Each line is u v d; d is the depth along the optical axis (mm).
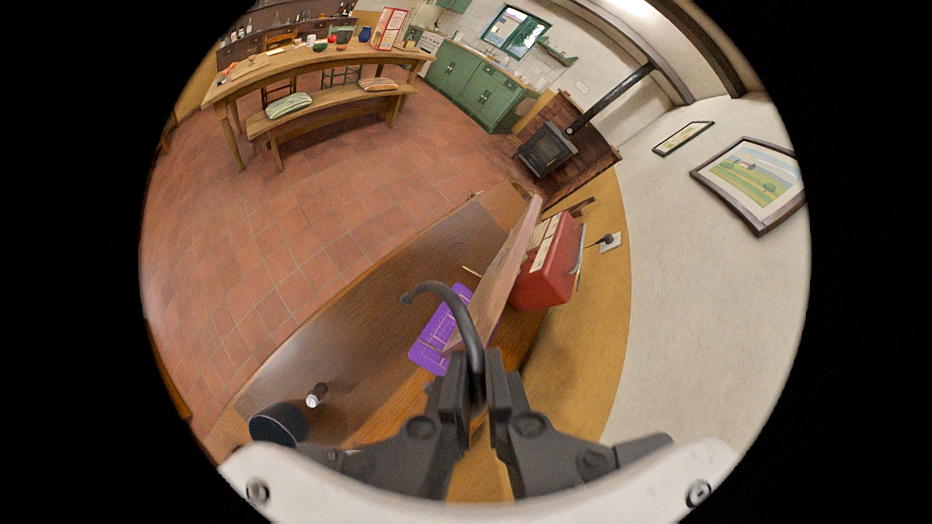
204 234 342
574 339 358
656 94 1025
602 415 168
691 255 220
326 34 803
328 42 516
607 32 765
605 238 530
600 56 1144
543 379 324
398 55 878
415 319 315
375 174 1261
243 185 612
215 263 401
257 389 110
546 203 2365
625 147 1512
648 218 441
